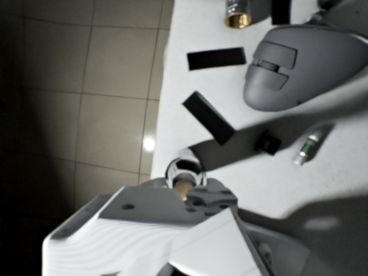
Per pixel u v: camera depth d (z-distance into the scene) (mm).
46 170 1023
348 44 130
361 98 201
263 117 208
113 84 976
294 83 156
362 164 205
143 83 969
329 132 205
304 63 144
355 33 128
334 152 206
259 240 197
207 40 205
